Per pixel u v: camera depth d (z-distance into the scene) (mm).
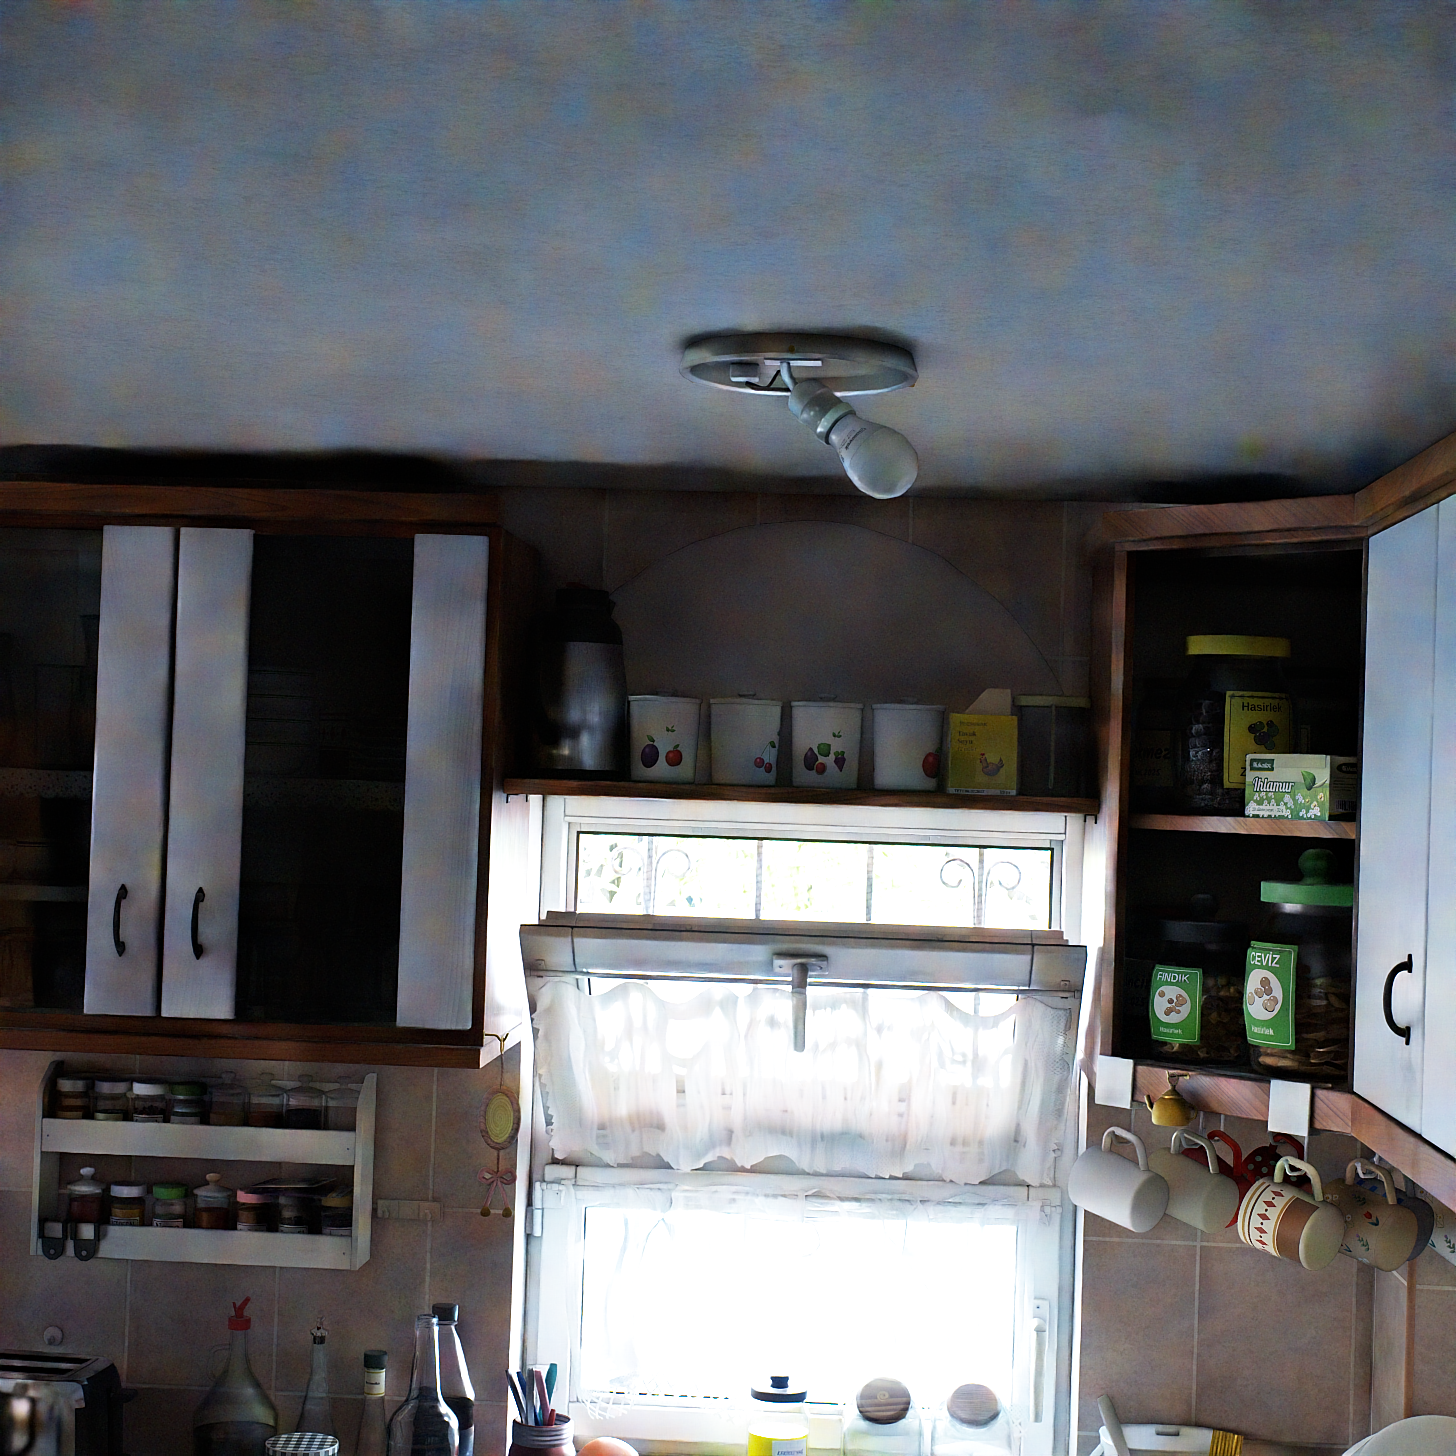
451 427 2738
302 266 1881
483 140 1486
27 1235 3297
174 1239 3206
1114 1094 2859
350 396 2534
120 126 1483
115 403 2642
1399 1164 2374
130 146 1530
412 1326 3261
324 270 1893
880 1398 3211
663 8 1219
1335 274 1782
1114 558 2901
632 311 2017
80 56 1337
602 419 2636
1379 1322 3131
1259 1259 3194
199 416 2719
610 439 2791
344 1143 3195
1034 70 1302
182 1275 3283
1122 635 2887
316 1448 3007
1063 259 1763
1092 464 2862
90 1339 3288
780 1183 3336
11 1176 3301
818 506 3255
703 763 3265
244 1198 3223
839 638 3258
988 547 3239
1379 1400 3116
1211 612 3212
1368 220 1613
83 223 1756
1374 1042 2514
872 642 3255
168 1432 3278
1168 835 3208
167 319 2127
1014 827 3347
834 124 1423
